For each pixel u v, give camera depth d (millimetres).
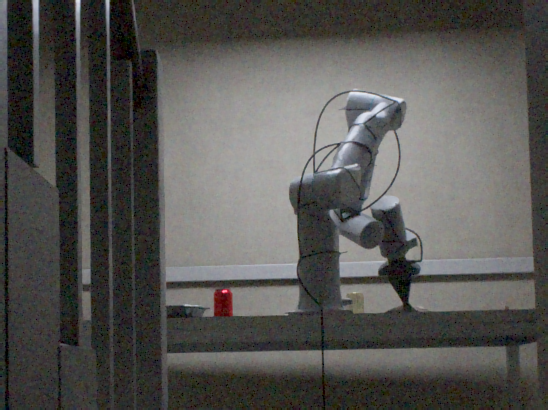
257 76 4422
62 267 1468
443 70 4343
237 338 3307
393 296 4302
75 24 1491
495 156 4298
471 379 4247
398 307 3836
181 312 3457
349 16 4399
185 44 4463
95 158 1730
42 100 4511
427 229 4306
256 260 4370
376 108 3521
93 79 1740
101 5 1747
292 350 4206
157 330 2073
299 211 3378
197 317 3318
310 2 4420
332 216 3739
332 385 4303
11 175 1145
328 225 3341
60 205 1474
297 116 4393
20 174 1184
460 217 4296
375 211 3631
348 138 3423
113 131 2110
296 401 4313
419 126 4338
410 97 4350
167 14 4480
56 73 1488
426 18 4365
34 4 1247
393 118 3505
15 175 1162
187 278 4372
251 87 4421
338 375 4303
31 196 1232
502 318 3202
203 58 4451
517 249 4263
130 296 1962
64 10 1493
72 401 1432
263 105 4411
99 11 1747
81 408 1491
